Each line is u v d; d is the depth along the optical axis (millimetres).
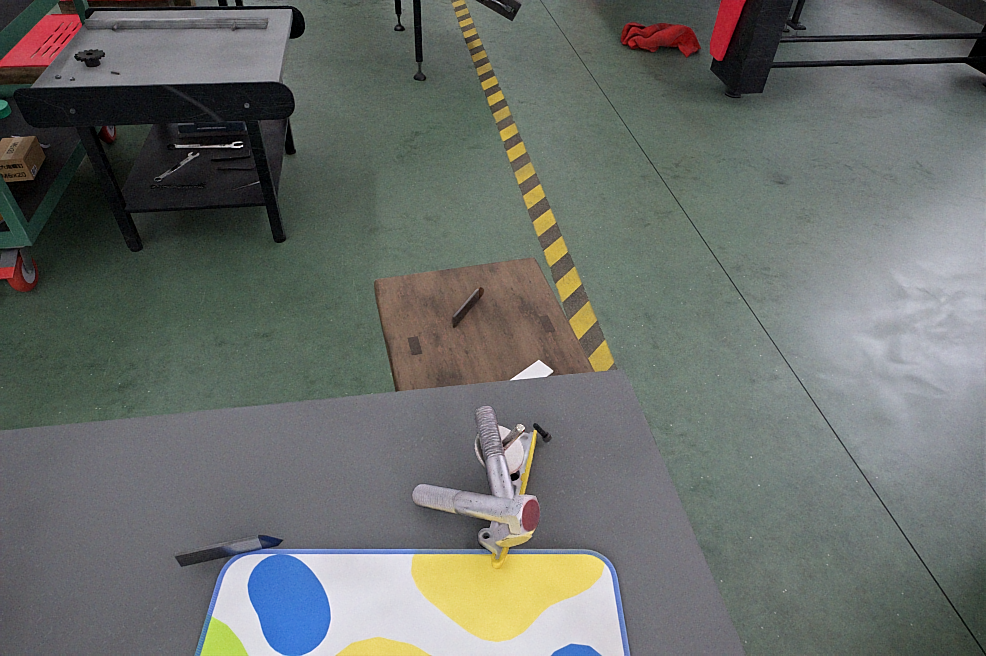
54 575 467
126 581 466
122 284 1642
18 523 495
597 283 1725
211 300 1612
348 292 1656
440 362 695
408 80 2637
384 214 1922
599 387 622
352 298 1639
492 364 696
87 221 1834
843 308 1691
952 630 1086
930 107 2658
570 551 494
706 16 3394
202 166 1826
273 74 1539
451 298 773
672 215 1983
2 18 1653
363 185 2035
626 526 515
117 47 1620
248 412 583
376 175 2082
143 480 527
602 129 2388
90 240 1770
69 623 443
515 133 2333
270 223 1752
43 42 2319
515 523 445
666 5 3502
